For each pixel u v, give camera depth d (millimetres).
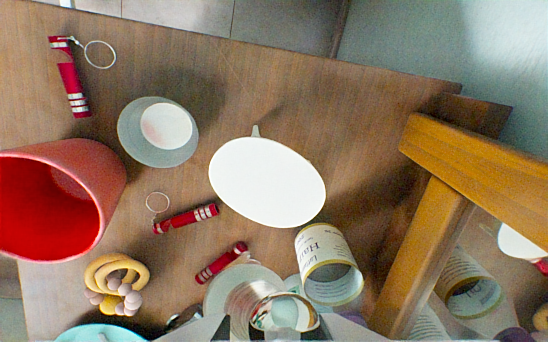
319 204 302
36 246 283
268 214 304
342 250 308
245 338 143
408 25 500
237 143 273
